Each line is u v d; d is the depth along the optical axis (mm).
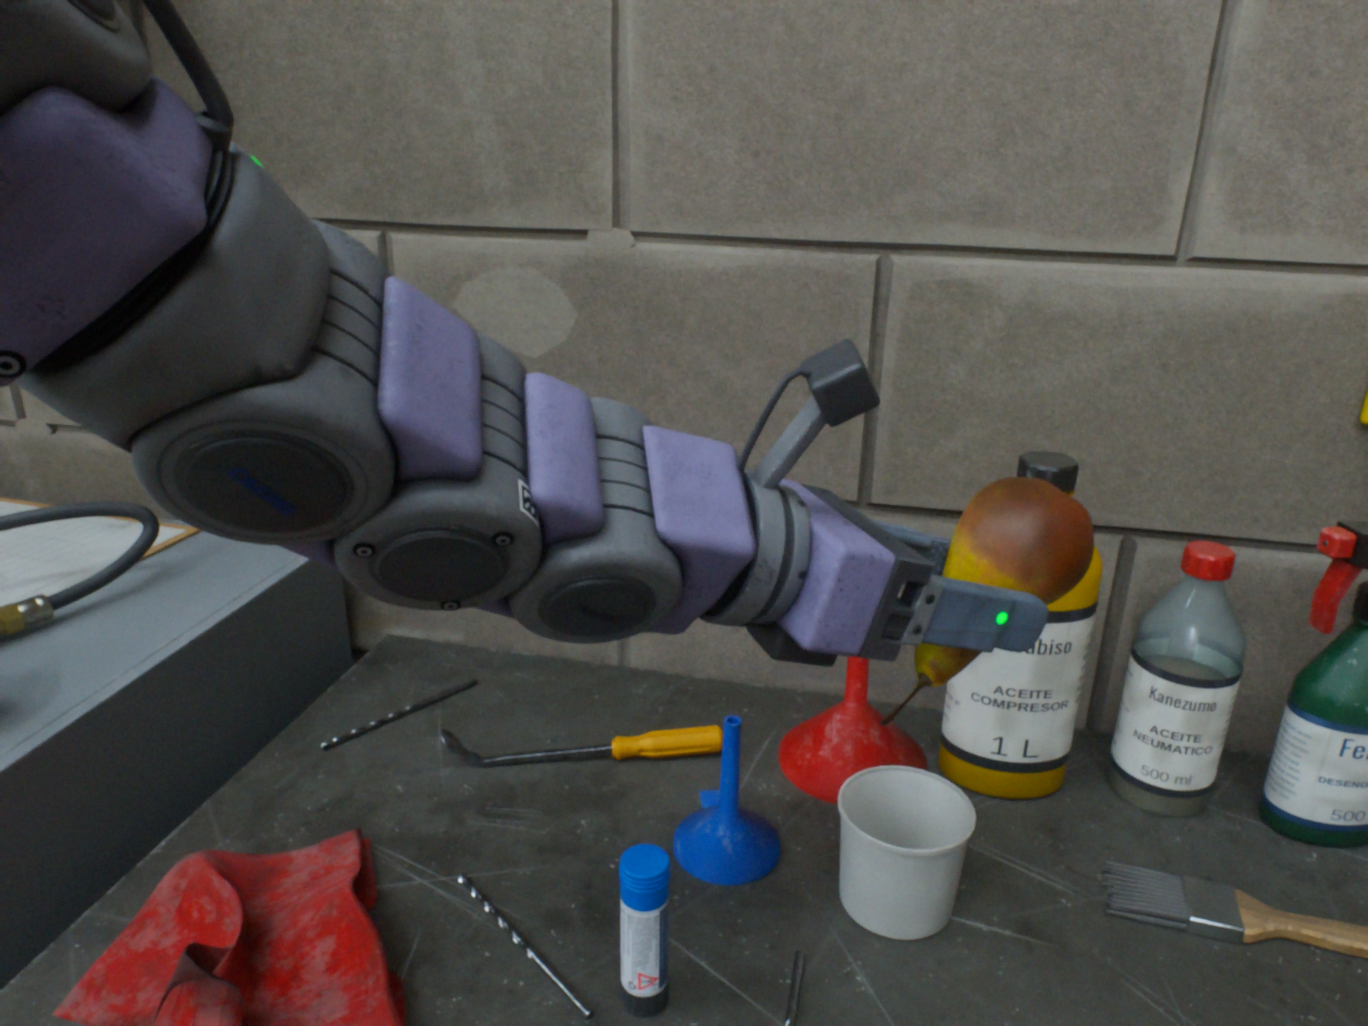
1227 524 736
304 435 289
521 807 694
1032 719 684
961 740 709
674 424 810
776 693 839
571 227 771
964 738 707
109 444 948
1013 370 733
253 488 299
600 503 366
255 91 792
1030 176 686
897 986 555
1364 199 646
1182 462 728
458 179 778
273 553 867
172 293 255
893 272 728
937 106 684
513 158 763
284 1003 527
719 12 695
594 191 757
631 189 753
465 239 796
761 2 687
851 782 616
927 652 501
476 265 800
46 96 217
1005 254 713
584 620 393
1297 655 758
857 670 716
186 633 731
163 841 655
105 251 238
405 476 324
